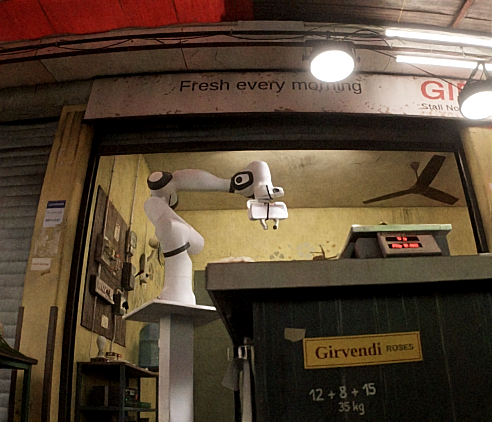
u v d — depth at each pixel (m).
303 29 2.423
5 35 2.212
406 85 2.799
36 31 2.237
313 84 2.718
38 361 1.935
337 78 2.153
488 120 2.755
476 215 2.643
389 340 1.064
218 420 3.675
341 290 1.085
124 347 3.147
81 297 2.395
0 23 2.110
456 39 2.541
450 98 2.798
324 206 5.086
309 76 2.743
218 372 3.840
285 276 1.036
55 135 2.442
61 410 1.972
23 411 1.757
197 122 2.734
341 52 1.981
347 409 0.994
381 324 1.082
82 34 2.328
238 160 4.043
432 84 2.831
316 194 4.794
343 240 4.983
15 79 2.463
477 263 1.099
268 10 2.479
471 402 1.026
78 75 2.553
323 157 4.100
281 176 4.379
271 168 4.222
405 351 1.057
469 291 1.140
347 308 1.090
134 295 3.490
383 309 1.098
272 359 1.024
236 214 4.979
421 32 2.574
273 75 2.718
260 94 2.645
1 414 1.949
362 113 2.657
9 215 2.383
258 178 1.885
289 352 1.035
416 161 4.259
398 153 4.106
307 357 1.029
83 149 2.440
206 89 2.625
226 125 2.751
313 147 2.710
